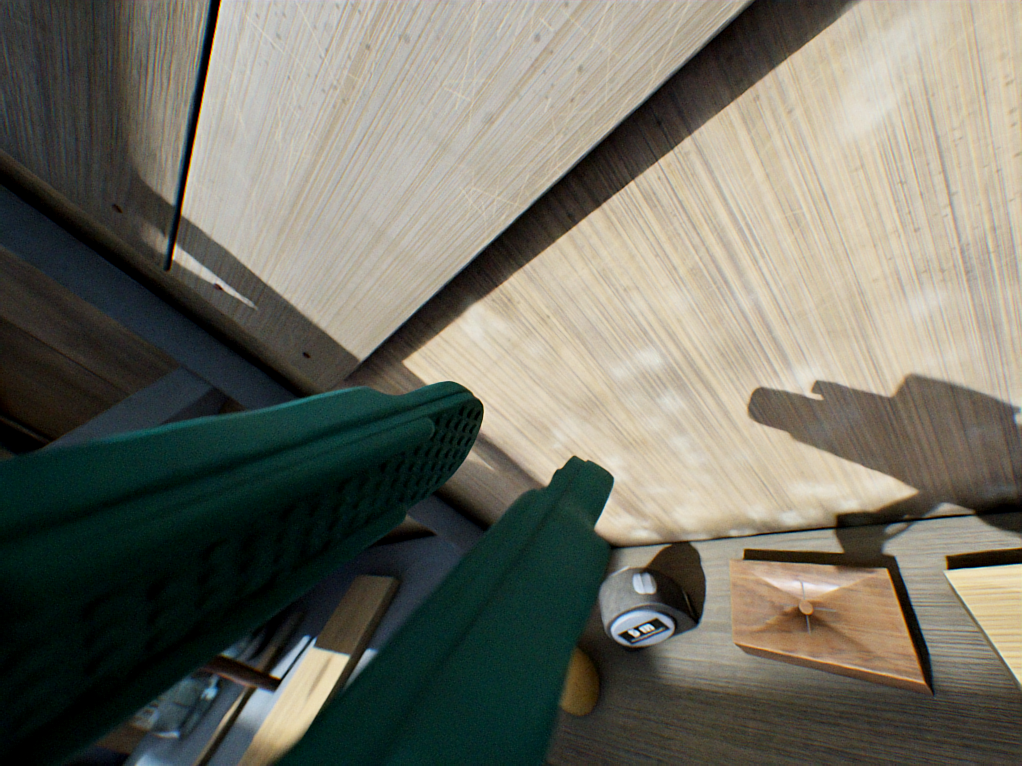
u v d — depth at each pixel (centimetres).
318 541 5.5
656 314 20.2
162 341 28.7
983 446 20.5
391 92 14.6
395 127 15.4
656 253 18.0
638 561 36.7
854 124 13.2
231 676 45.5
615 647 32.2
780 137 13.9
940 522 24.0
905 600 22.5
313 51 14.4
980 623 18.7
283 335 27.3
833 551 26.7
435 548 46.4
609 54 12.2
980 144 12.7
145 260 28.6
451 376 28.3
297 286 23.4
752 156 14.5
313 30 13.9
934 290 16.0
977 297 15.7
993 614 18.6
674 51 11.7
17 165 25.3
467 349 25.9
